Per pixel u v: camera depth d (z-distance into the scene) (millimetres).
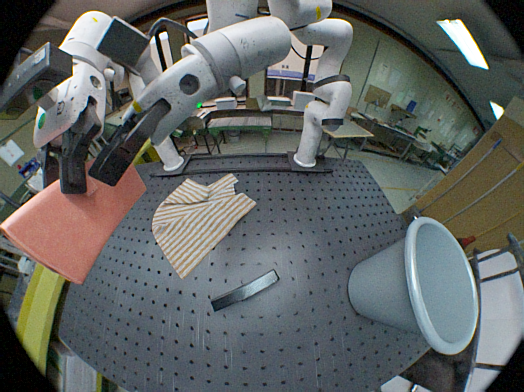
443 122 1936
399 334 190
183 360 161
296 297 308
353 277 308
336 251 399
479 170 414
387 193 1803
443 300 116
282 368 178
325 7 113
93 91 53
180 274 316
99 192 93
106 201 103
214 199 508
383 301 167
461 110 1379
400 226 460
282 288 325
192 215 432
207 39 73
